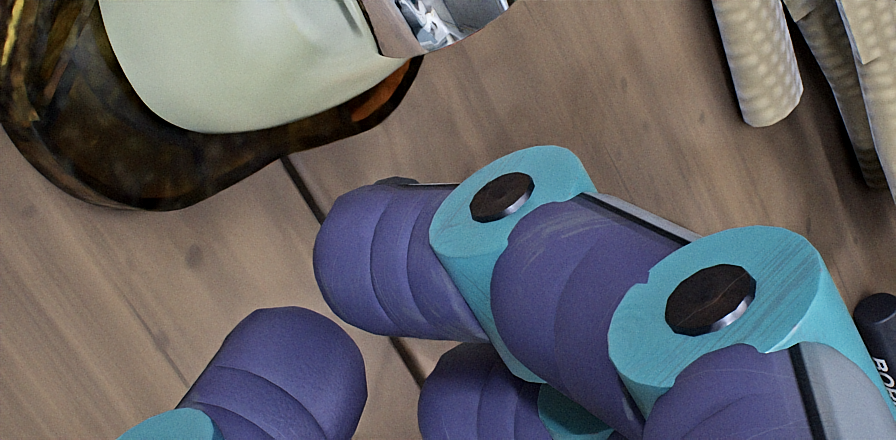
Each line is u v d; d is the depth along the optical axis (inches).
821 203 19.43
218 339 12.21
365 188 5.56
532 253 4.57
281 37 10.52
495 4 10.06
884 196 20.71
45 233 11.06
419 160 13.98
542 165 4.97
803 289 3.80
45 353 11.04
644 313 4.04
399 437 13.71
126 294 11.57
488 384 5.57
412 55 10.19
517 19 15.05
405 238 5.14
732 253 4.06
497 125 14.79
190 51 10.64
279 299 12.70
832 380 3.60
